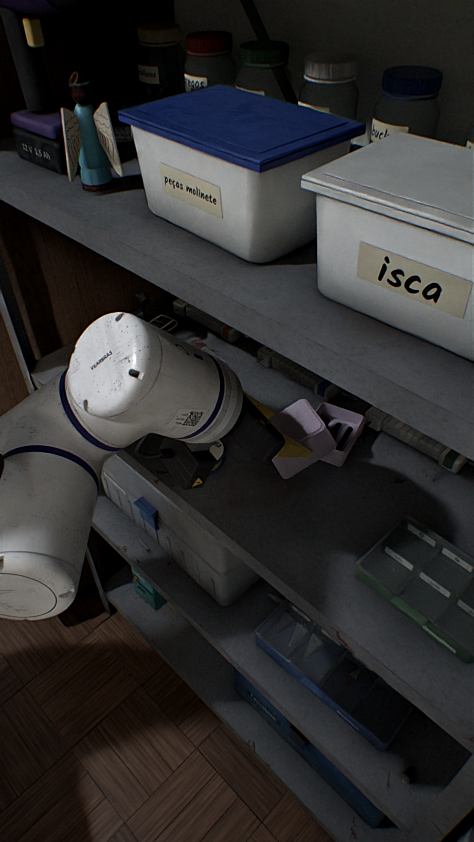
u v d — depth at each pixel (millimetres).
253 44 727
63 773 1331
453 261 391
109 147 645
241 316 506
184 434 603
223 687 1348
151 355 511
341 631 672
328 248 462
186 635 1442
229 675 1368
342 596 700
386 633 665
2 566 459
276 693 977
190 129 519
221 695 1335
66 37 864
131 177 709
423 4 639
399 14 662
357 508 796
